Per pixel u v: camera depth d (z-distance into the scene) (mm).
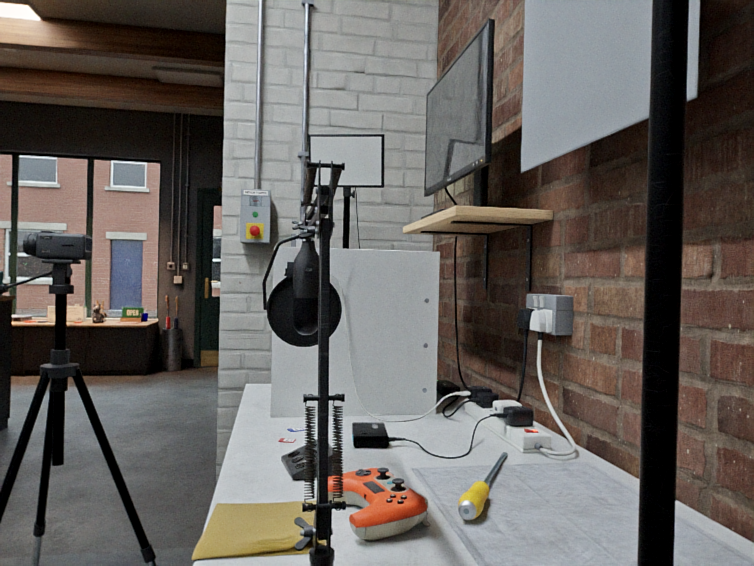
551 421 1304
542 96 1120
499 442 1154
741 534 772
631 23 840
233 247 2197
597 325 1128
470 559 663
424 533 729
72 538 2304
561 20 1051
